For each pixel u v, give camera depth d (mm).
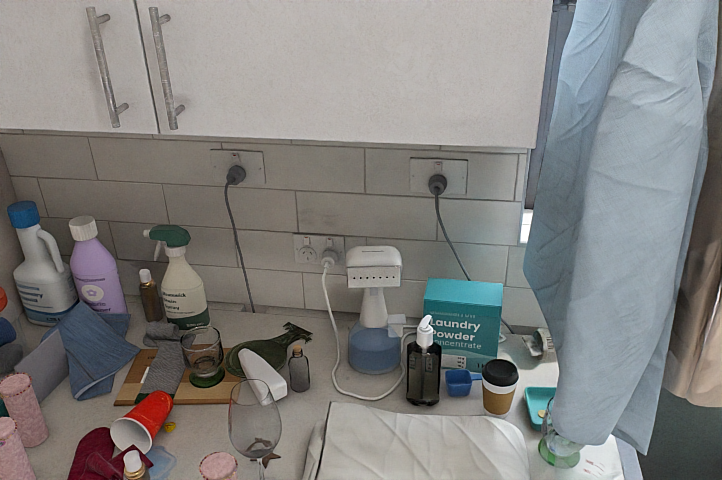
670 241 691
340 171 1333
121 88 959
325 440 1128
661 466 1351
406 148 1285
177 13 889
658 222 682
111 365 1356
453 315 1260
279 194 1384
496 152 1259
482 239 1356
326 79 900
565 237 1124
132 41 920
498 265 1380
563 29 1280
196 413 1238
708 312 755
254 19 876
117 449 1164
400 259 1210
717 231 716
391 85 889
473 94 876
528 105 871
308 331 1442
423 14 836
